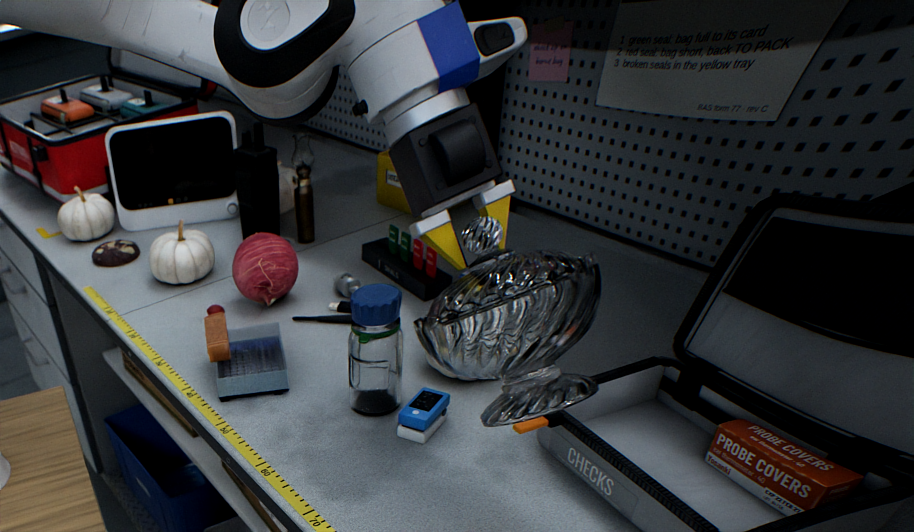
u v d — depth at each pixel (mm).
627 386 794
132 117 1490
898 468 630
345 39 596
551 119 1168
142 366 1095
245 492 1378
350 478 816
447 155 588
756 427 694
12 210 1648
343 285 1106
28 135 1552
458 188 610
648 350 909
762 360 715
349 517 771
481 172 608
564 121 1149
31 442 1240
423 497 777
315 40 585
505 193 628
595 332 955
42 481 1155
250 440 896
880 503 611
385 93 598
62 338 1858
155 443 2057
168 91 1619
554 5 1094
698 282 1008
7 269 2111
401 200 1315
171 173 1379
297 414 920
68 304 1792
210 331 988
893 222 641
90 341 1870
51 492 1131
